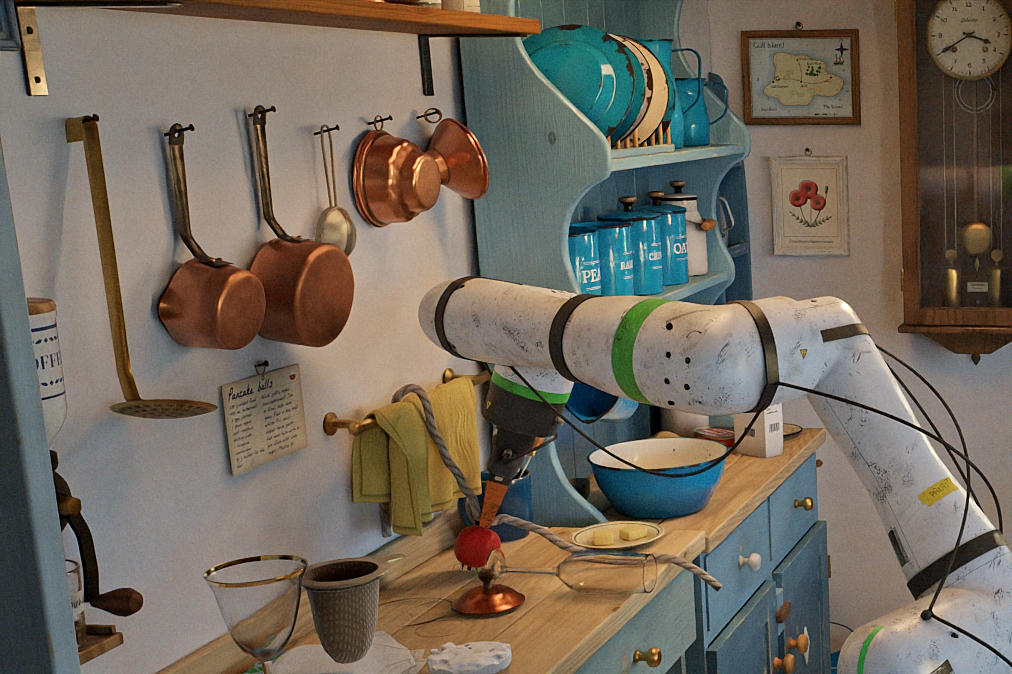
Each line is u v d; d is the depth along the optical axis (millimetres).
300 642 1857
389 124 2084
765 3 3422
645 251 2639
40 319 1321
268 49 1814
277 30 1831
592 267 2378
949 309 3364
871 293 3534
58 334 1490
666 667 2198
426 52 2167
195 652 1690
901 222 3488
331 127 1945
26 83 1444
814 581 3060
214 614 1733
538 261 2291
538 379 2013
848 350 1801
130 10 1564
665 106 2444
